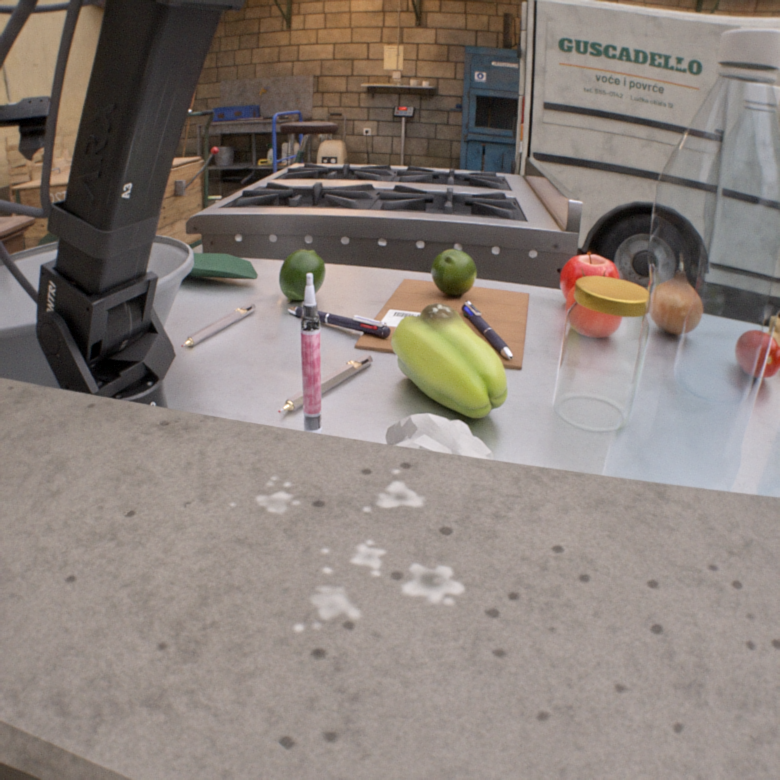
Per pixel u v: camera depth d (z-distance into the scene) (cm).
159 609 19.7
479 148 606.8
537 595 21.1
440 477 27.5
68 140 544.1
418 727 16.2
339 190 153.2
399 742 15.7
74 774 13.9
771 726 15.1
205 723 15.8
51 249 66.4
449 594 21.2
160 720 15.6
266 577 21.6
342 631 19.6
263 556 22.6
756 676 16.9
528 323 72.1
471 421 51.7
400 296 77.5
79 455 27.7
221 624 19.4
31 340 44.6
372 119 671.8
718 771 14.0
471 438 41.2
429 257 130.5
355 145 691.7
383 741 15.7
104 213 31.4
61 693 15.8
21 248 100.9
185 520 24.1
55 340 35.8
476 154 610.7
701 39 249.9
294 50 646.7
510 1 565.9
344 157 662.7
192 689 16.9
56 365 36.9
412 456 28.9
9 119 47.3
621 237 318.3
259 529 24.0
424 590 21.2
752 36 23.4
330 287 81.1
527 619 20.1
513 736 15.8
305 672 17.9
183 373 57.9
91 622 18.7
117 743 14.6
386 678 17.9
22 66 452.1
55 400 32.3
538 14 266.4
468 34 596.5
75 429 29.7
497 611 20.5
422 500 26.0
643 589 21.2
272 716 16.3
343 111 674.2
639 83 270.8
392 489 26.4
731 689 16.5
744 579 21.2
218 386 55.8
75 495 24.9
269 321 70.0
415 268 132.0
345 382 57.2
